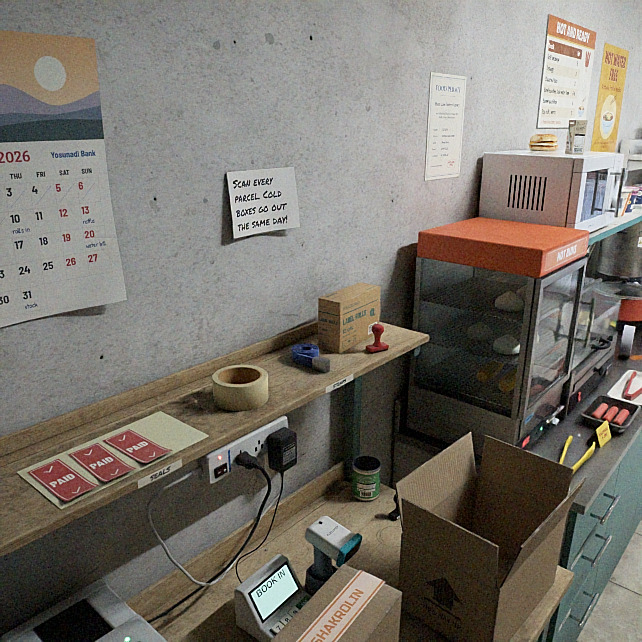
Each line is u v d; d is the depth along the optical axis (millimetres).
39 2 831
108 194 976
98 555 1121
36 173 880
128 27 941
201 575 1314
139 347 1093
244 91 1149
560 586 1297
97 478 856
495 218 1954
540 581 1217
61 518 773
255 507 1452
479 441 1702
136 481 856
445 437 1779
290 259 1355
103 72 926
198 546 1327
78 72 896
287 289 1369
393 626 871
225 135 1137
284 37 1196
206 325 1205
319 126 1332
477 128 1895
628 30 2867
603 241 3030
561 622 1722
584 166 1741
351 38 1349
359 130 1443
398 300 1751
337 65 1333
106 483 845
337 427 1651
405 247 1718
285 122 1250
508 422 1625
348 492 1632
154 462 899
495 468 1347
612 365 2386
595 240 1953
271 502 1429
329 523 1218
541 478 1272
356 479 1582
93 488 833
